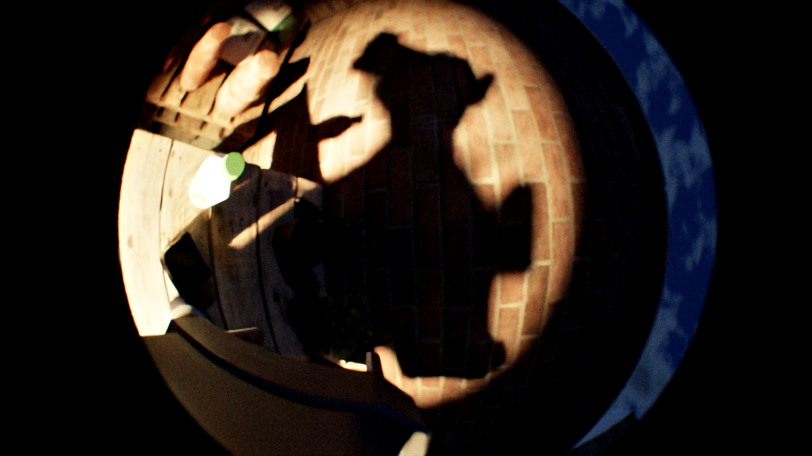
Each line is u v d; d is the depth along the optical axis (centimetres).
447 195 48.7
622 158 34.9
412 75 53.8
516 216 44.5
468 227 47.4
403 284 50.3
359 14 66.7
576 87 39.4
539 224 42.6
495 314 44.1
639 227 32.0
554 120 42.3
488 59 47.5
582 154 39.7
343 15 71.0
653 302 24.8
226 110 42.7
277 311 34.3
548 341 38.9
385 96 55.3
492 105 46.9
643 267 29.8
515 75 45.3
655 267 27.1
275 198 37.9
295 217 45.2
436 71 51.7
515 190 44.8
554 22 39.0
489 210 46.2
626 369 23.0
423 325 48.4
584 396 29.1
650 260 28.6
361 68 59.2
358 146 56.3
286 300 38.0
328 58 66.3
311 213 51.3
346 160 57.2
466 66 49.2
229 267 23.8
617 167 35.6
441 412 44.2
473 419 40.9
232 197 25.6
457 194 48.1
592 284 36.9
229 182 15.1
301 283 44.6
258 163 72.0
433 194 49.6
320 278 52.9
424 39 53.8
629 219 33.8
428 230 49.4
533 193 43.3
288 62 77.8
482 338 44.2
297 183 45.8
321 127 61.2
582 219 39.4
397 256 51.1
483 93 47.7
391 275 51.4
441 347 46.8
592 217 38.6
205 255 18.4
